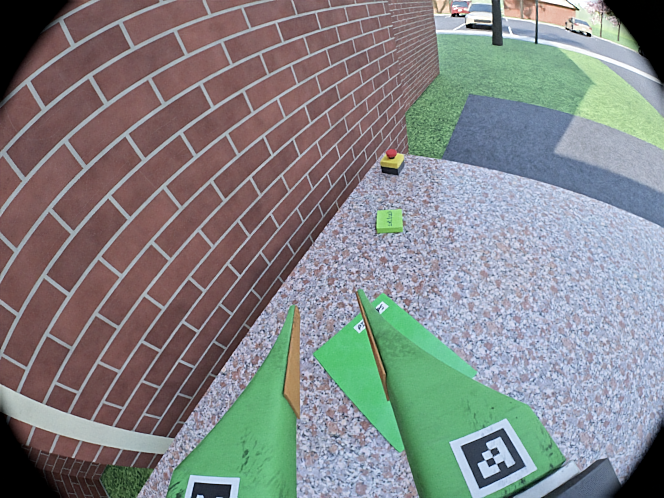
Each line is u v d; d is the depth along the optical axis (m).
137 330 0.500
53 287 0.312
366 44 0.932
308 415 0.486
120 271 0.442
